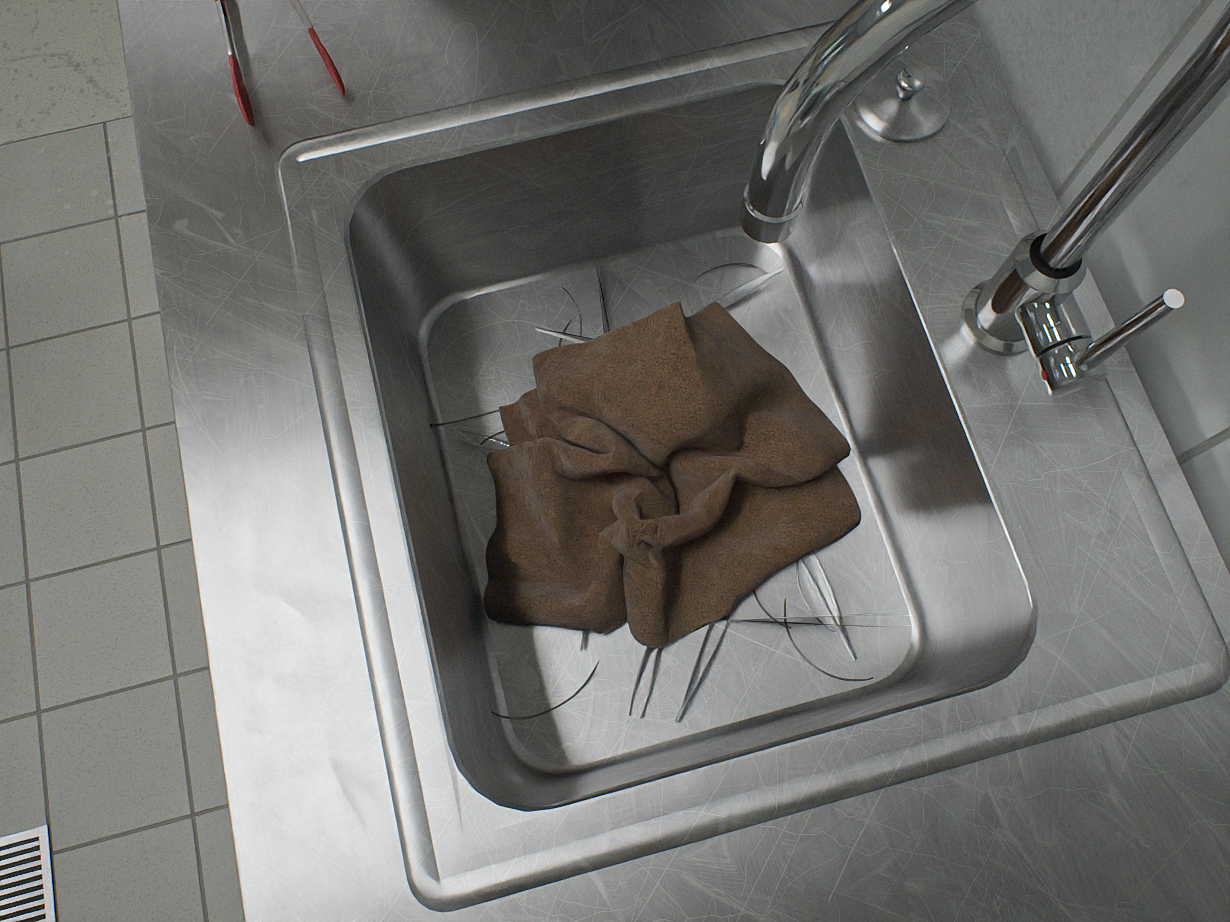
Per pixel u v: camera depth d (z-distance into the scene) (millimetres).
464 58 705
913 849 544
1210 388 583
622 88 694
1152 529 595
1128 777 555
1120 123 603
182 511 1533
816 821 549
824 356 816
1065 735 562
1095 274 667
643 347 731
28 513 1534
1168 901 536
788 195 393
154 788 1410
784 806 548
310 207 666
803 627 750
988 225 659
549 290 837
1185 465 624
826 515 754
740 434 761
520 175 717
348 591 589
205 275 653
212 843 1387
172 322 643
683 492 770
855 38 323
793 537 748
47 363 1610
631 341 736
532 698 735
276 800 553
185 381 630
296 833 548
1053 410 619
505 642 748
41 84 1774
